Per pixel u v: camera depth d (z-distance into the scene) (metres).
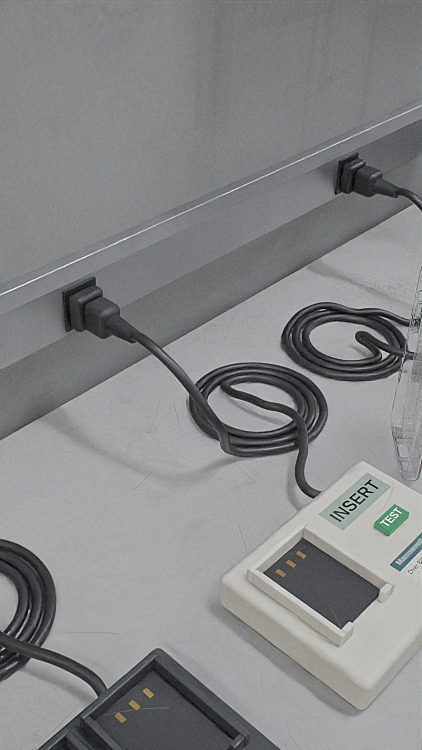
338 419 0.693
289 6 0.712
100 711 0.453
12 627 0.519
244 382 0.728
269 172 0.776
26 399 0.682
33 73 0.555
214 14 0.652
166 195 0.701
